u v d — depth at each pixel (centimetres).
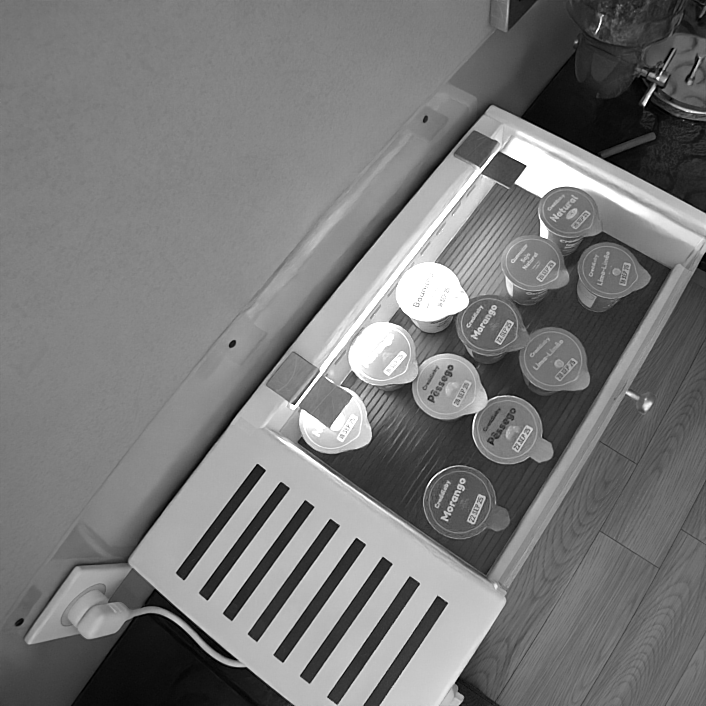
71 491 39.2
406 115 53.5
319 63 38.3
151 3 24.8
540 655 134.9
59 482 37.5
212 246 39.5
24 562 37.9
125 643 58.4
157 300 37.4
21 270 26.6
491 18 56.1
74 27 22.2
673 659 133.4
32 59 21.3
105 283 32.3
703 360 161.4
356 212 55.8
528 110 83.5
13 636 40.6
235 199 38.9
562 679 132.7
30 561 38.5
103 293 32.6
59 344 31.4
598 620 137.5
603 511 147.2
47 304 29.2
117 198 29.8
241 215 40.5
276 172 41.2
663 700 130.0
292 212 46.1
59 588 42.5
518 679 133.0
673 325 165.5
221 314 45.1
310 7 34.3
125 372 38.2
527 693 131.8
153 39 26.1
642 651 134.4
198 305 41.7
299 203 46.2
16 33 20.0
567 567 142.4
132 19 24.4
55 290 29.2
